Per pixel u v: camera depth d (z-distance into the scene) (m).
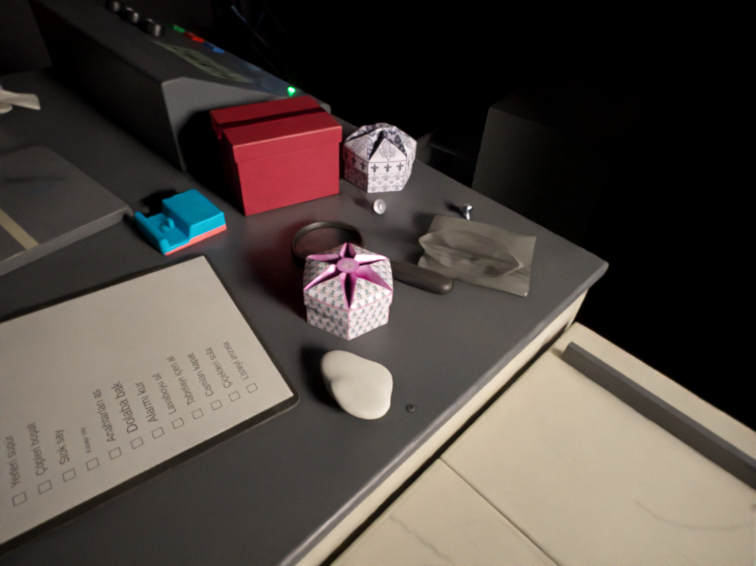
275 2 3.634
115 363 0.422
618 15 4.489
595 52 2.796
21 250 0.505
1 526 0.324
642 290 2.122
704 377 1.795
